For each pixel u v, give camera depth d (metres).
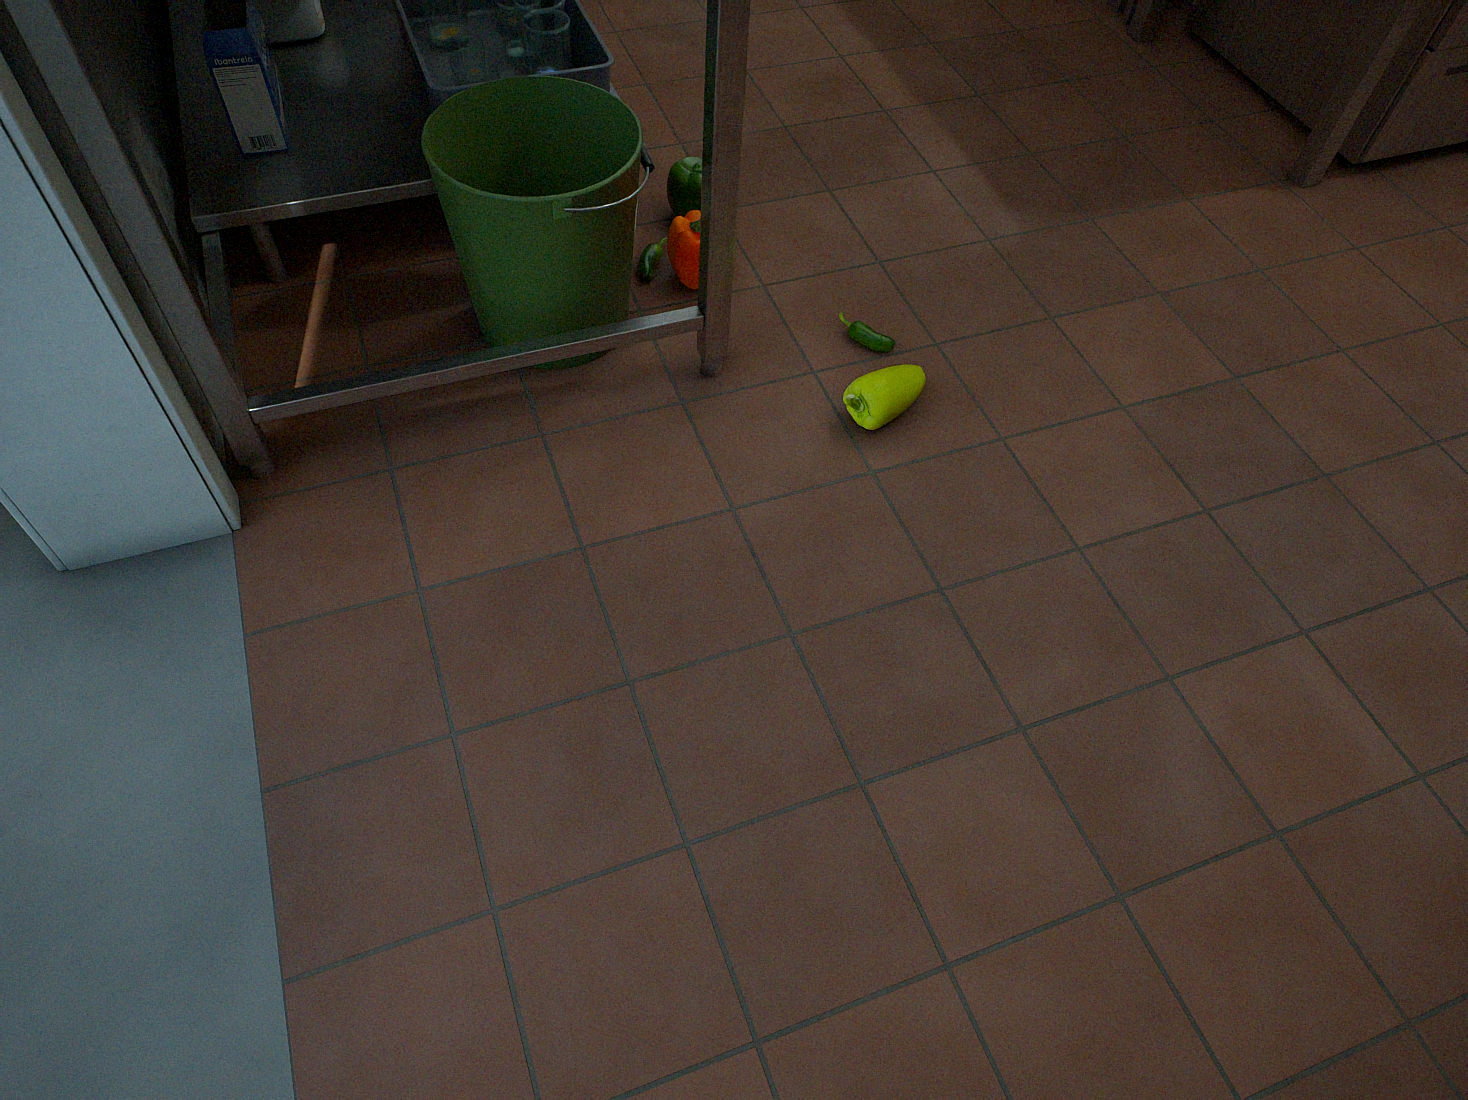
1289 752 1.155
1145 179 1.814
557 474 1.337
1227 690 1.198
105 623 1.170
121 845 1.022
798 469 1.365
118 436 1.088
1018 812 1.094
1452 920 1.050
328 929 0.985
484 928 0.993
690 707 1.147
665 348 1.490
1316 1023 0.983
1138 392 1.489
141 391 1.055
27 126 0.845
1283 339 1.577
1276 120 1.955
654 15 2.064
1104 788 1.116
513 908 1.006
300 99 1.572
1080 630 1.237
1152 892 1.050
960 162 1.814
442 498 1.304
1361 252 1.720
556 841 1.048
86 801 1.046
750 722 1.140
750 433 1.399
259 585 1.211
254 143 1.467
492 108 1.362
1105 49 2.082
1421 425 1.480
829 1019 0.961
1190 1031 0.973
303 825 1.044
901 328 1.544
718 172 1.190
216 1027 0.929
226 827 1.038
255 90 1.410
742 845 1.056
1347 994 1.001
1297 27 1.876
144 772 1.068
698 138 1.814
